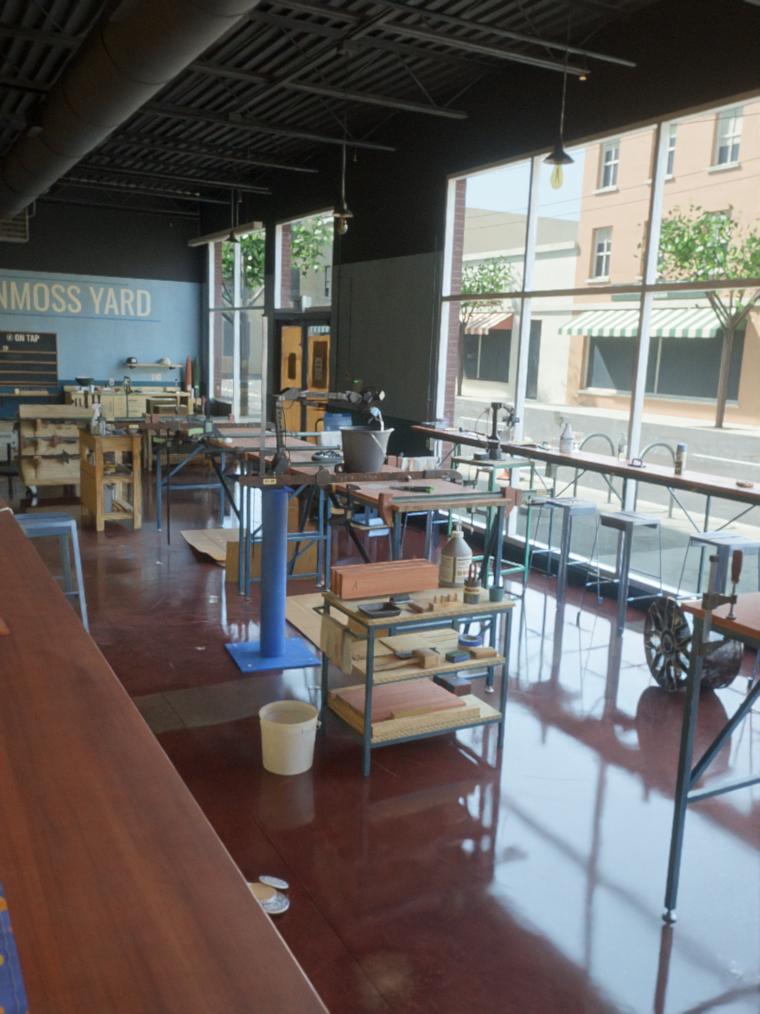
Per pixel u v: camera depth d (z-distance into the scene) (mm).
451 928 2852
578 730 4377
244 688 4736
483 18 6516
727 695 4912
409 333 9231
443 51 7268
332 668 5076
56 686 1890
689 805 3693
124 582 6673
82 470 8900
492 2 6212
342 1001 2520
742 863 3289
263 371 5477
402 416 9449
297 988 1038
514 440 7492
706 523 5837
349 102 9038
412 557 7819
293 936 2784
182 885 1222
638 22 6254
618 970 2693
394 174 9334
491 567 7573
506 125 7622
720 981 2666
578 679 5059
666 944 2820
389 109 9239
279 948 1104
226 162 12362
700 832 3488
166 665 5024
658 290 6223
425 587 4121
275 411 4984
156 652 5224
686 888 3119
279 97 8825
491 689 4825
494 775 3880
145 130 10484
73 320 14418
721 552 5225
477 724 4062
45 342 14266
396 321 9456
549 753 4114
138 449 8428
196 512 9453
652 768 4008
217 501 10140
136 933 1122
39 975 1044
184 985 1036
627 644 5704
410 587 4082
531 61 6027
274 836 3337
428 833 3399
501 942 2795
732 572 2620
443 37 5628
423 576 4105
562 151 3927
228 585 6701
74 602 6132
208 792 3640
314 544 6888
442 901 2988
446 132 8435
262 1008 1005
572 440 6819
